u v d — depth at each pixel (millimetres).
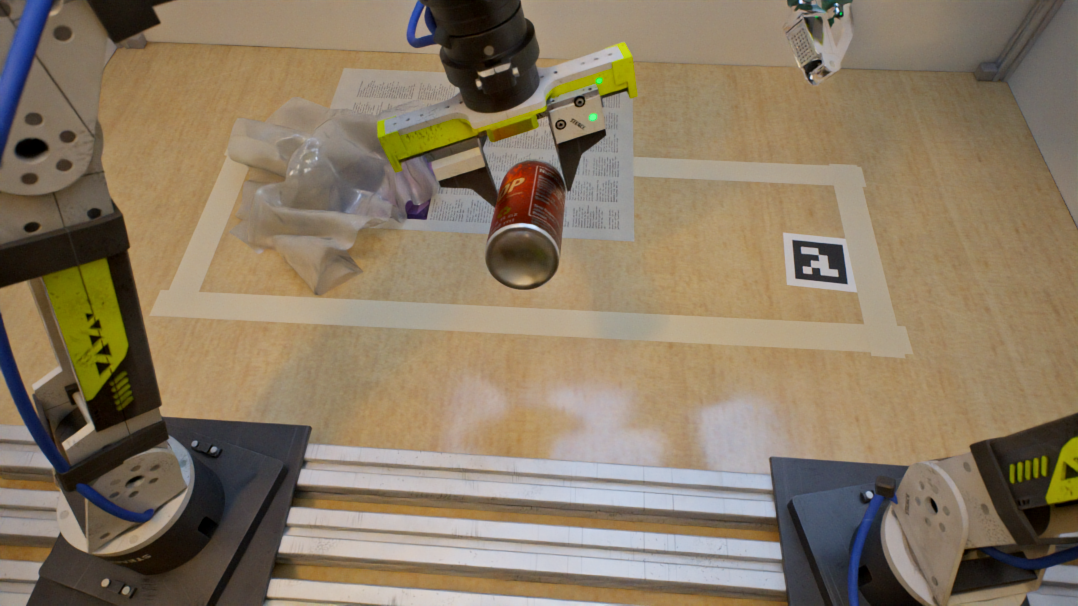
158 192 851
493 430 669
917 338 723
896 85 949
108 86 964
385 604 544
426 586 590
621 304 750
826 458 650
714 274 772
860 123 907
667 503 587
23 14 224
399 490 596
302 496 627
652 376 700
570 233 807
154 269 784
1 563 566
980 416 673
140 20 276
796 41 503
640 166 868
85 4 261
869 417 673
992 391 688
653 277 771
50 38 261
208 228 817
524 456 654
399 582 592
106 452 421
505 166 870
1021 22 895
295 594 549
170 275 779
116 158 884
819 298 752
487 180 512
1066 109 832
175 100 946
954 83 949
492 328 735
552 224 460
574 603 543
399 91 953
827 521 557
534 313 745
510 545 575
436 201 837
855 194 837
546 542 570
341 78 969
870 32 921
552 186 507
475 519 582
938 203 827
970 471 411
